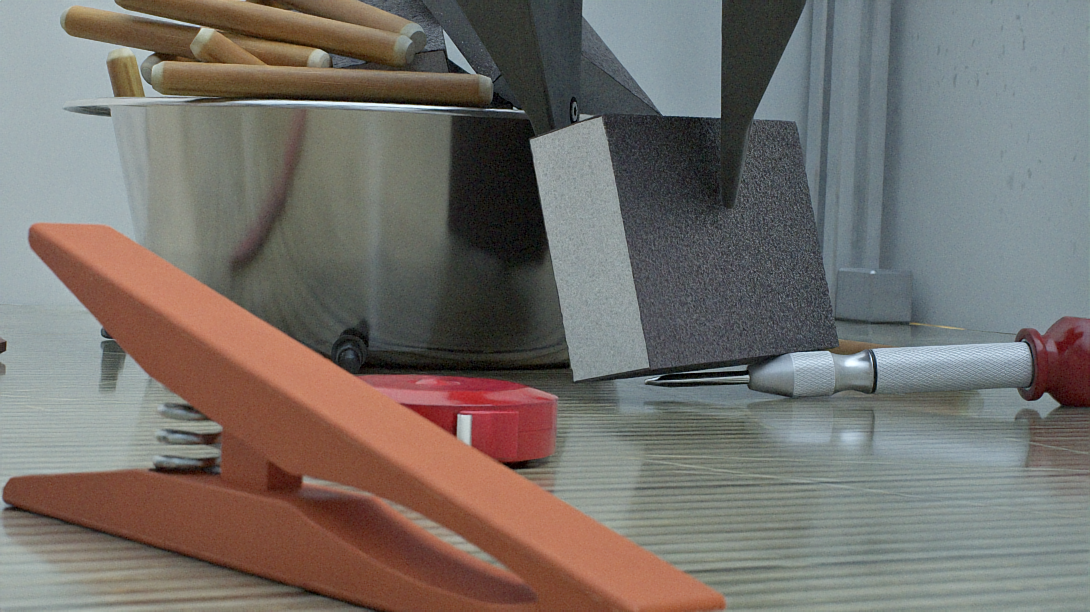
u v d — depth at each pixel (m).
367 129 0.653
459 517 0.263
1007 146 1.065
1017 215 1.060
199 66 0.643
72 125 0.959
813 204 1.143
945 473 0.457
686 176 0.608
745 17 0.570
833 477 0.442
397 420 0.289
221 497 0.304
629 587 0.245
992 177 1.074
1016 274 1.060
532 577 0.253
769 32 0.572
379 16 0.666
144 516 0.321
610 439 0.497
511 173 0.666
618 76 0.702
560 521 0.263
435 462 0.275
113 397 0.548
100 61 0.964
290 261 0.667
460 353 0.677
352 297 0.667
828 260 1.131
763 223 0.635
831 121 1.130
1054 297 1.043
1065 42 1.039
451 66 0.738
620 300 0.582
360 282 0.665
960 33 1.098
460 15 0.683
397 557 0.280
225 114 0.663
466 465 0.276
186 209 0.682
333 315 0.669
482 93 0.643
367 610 0.278
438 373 0.667
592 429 0.517
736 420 0.555
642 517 0.373
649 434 0.511
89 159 0.964
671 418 0.553
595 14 1.092
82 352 0.693
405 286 0.666
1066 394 0.635
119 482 0.326
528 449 0.432
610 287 0.584
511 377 0.664
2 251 0.952
